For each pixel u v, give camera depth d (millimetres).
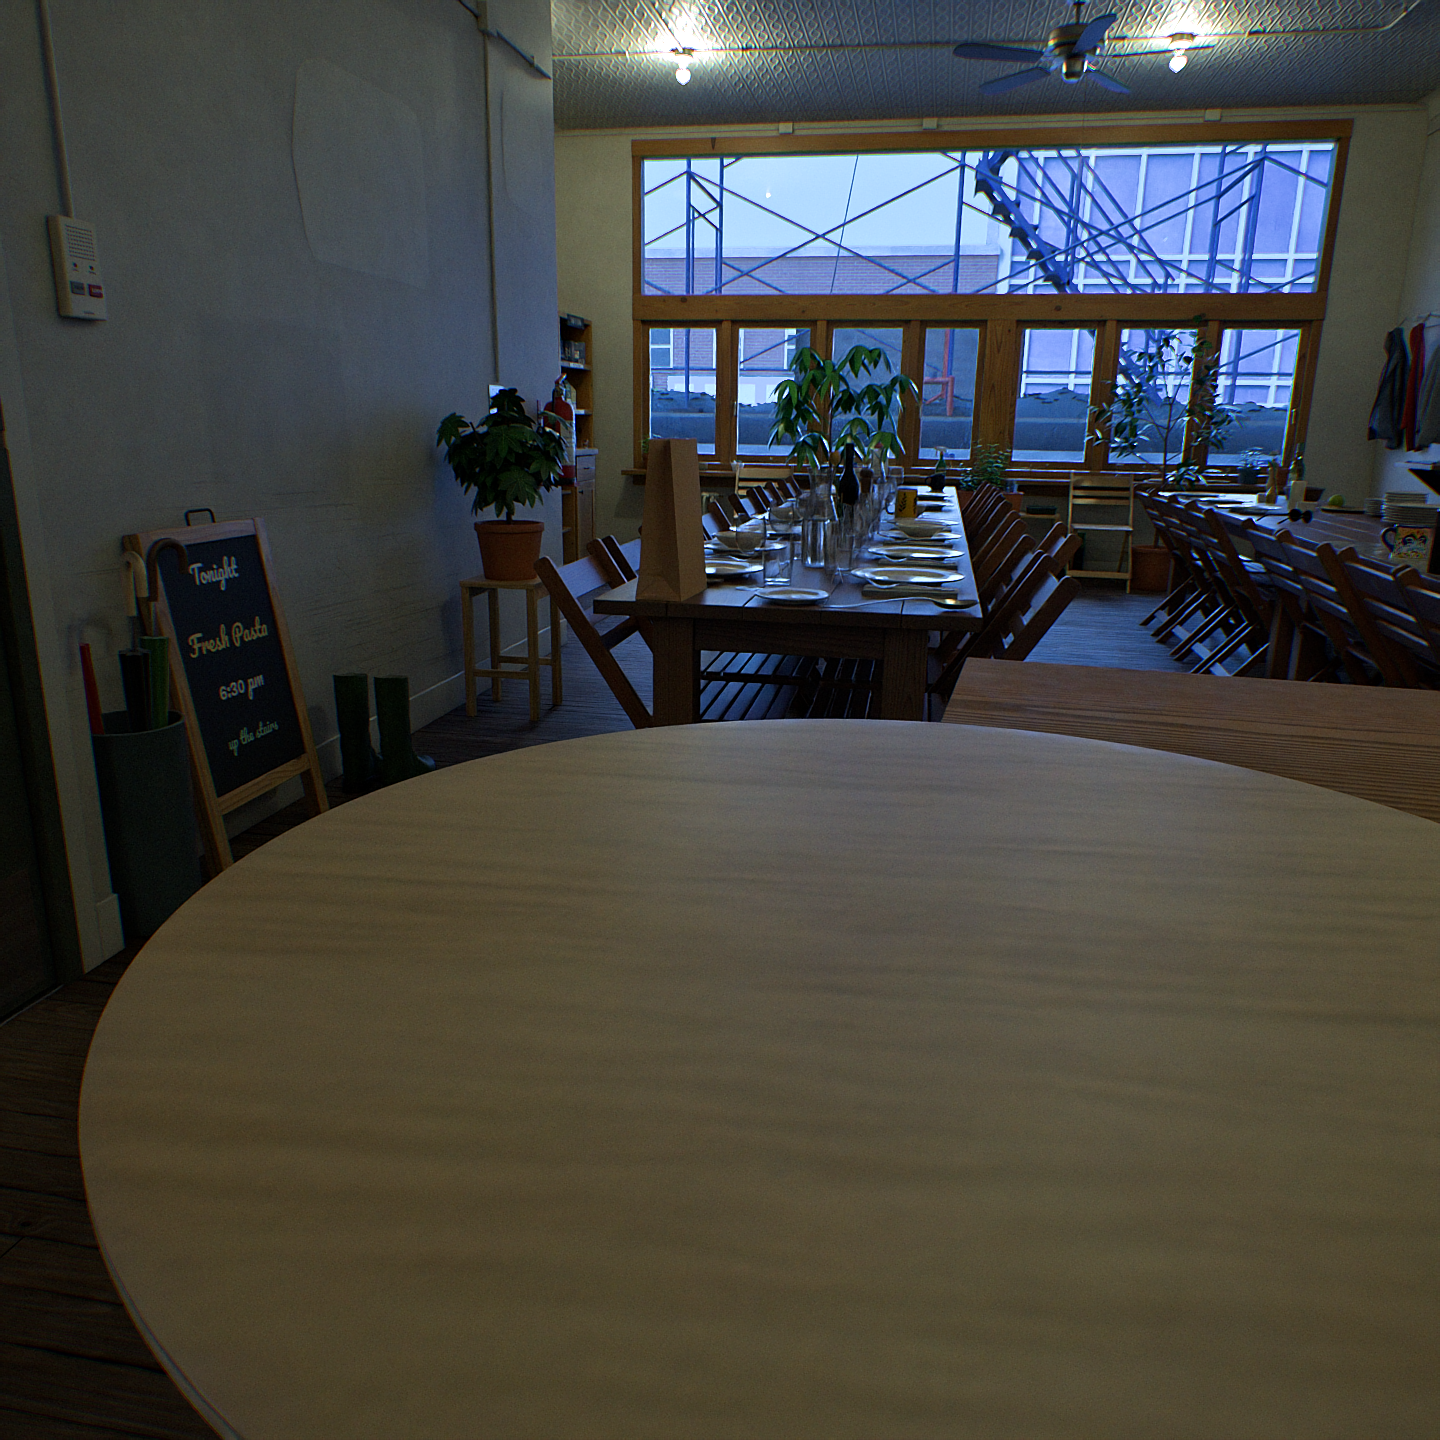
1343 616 3355
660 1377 306
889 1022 489
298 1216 365
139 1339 1397
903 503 4379
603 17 6126
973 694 1468
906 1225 365
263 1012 489
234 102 2877
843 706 2770
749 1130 413
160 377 2671
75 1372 1347
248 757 2902
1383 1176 393
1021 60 5649
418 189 3887
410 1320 324
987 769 851
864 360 7939
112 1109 419
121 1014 485
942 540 3578
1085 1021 493
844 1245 356
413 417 3961
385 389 3750
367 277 3587
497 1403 297
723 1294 335
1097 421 8352
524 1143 404
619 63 6913
